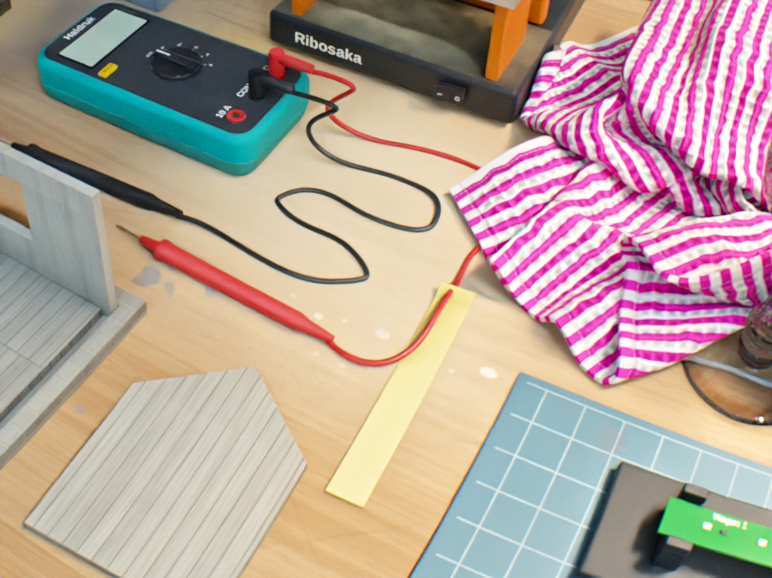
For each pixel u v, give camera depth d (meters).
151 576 0.371
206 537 0.385
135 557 0.379
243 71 0.590
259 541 0.382
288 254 0.516
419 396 0.437
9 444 0.421
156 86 0.583
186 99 0.572
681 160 0.497
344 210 0.539
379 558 0.375
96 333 0.470
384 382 0.447
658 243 0.441
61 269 0.487
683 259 0.432
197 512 0.394
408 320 0.475
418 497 0.397
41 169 0.449
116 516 0.395
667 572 0.340
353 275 0.501
